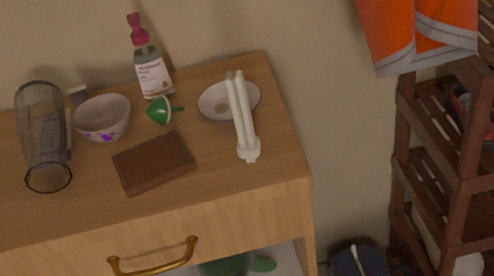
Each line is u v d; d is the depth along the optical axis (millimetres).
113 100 859
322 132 1161
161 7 884
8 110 962
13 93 940
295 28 965
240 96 662
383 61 744
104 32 895
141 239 768
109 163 801
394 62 725
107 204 736
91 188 766
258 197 726
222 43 956
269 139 785
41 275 778
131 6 873
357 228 1439
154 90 882
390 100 1136
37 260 753
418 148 1245
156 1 875
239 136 713
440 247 1071
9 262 714
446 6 680
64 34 883
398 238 1440
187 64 971
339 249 1492
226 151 780
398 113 1135
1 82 920
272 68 1016
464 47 709
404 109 1085
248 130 703
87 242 718
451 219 984
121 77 962
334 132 1169
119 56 932
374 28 736
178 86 926
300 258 1071
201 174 752
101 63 934
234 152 776
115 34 901
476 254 1179
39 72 922
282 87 1053
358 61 1046
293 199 775
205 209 721
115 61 937
